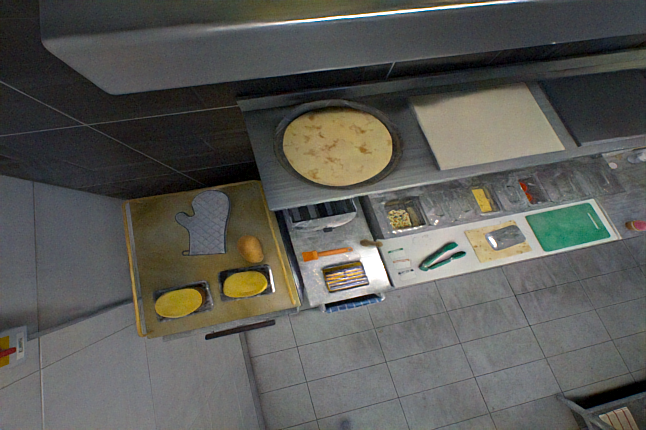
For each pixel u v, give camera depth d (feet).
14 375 1.444
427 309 5.496
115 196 2.655
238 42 0.213
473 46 0.278
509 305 5.622
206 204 2.450
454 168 1.403
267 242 2.473
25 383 1.481
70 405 1.677
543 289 5.763
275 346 5.129
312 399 4.918
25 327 1.412
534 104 1.528
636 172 3.507
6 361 1.288
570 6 0.245
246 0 0.205
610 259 6.052
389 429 4.859
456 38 0.260
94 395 1.850
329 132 1.369
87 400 1.792
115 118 1.331
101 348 2.015
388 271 2.965
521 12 0.240
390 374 5.117
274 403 4.863
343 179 1.293
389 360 5.182
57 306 1.786
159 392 2.470
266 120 1.417
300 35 0.218
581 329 5.573
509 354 5.347
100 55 0.201
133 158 1.839
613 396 5.246
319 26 0.213
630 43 1.552
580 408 4.765
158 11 0.196
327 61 0.257
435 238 3.082
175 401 2.648
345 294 2.845
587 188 2.965
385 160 1.330
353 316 5.370
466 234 3.113
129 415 2.078
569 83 1.590
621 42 1.520
